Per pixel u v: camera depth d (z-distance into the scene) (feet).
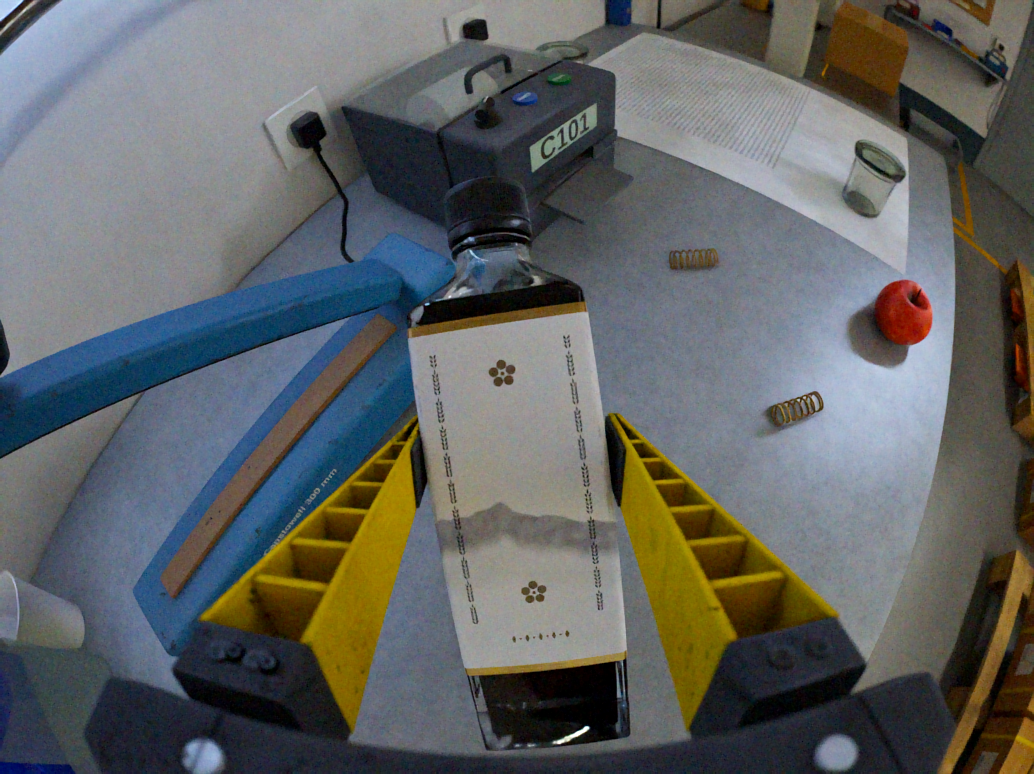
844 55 2.603
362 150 1.649
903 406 1.203
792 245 1.554
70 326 1.147
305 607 0.244
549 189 1.528
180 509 1.296
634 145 1.902
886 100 2.496
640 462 0.407
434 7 1.712
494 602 0.468
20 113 0.590
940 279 1.424
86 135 0.871
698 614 0.237
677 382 1.340
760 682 0.166
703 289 1.489
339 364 1.228
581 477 0.465
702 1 3.713
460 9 1.829
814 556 1.050
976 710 1.826
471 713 0.972
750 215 1.642
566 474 0.466
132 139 1.039
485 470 0.471
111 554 1.225
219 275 1.683
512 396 0.470
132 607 1.127
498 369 0.471
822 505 1.111
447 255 1.667
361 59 1.629
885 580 0.970
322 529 0.324
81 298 1.150
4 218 0.721
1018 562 2.365
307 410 1.171
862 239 1.544
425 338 0.476
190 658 0.167
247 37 1.161
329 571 0.289
